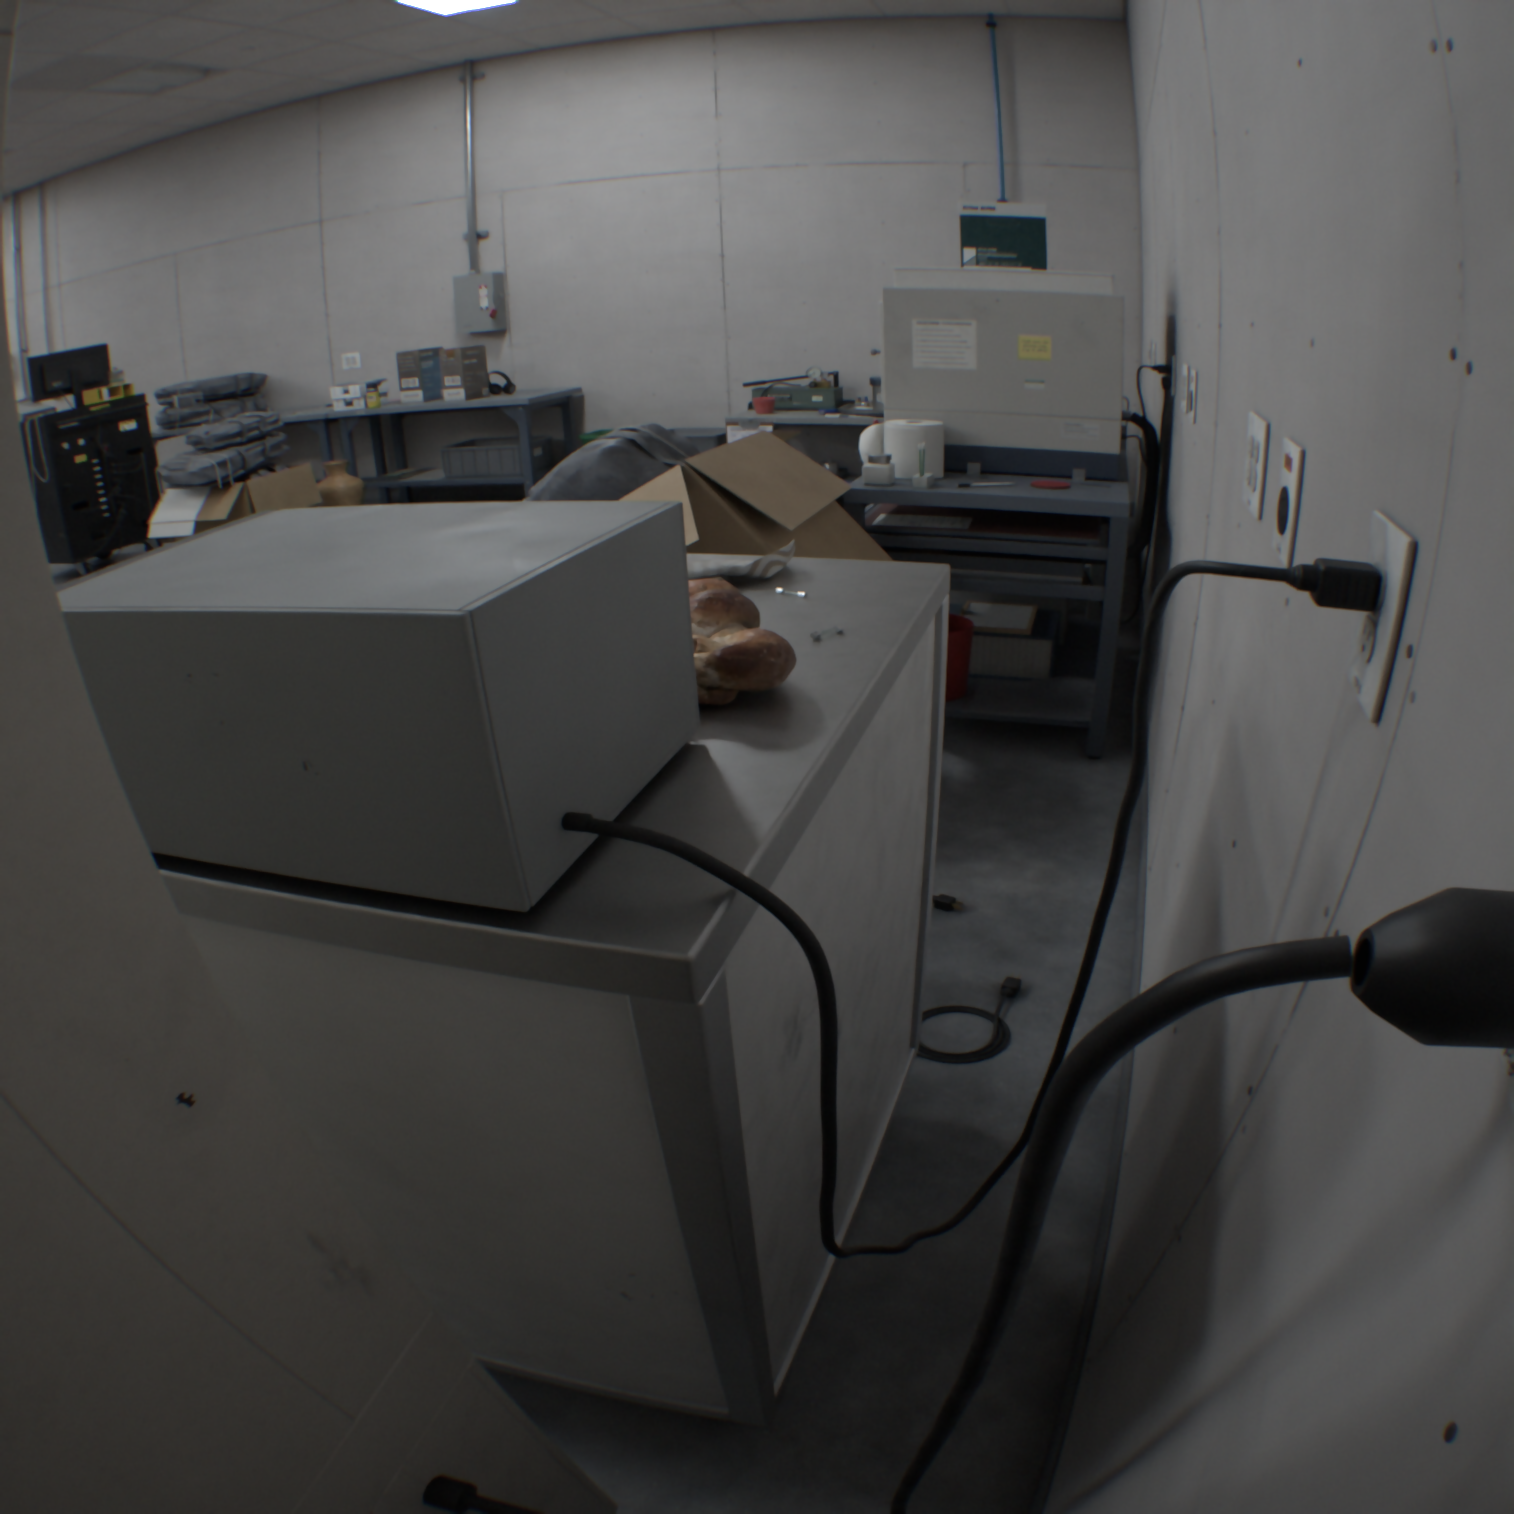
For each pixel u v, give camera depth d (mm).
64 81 3293
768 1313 875
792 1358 1018
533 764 519
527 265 5472
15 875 264
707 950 528
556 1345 924
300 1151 403
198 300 5987
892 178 4753
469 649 449
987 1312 482
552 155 5009
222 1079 357
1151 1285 826
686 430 5798
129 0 2436
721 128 4744
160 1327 306
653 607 631
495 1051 613
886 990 1211
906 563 1161
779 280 5251
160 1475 280
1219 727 1279
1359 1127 437
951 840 2415
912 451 2570
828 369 5506
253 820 546
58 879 281
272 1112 386
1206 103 1254
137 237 5753
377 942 562
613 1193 683
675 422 5888
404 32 3827
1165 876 1690
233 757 523
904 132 4567
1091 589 2522
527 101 4803
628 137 4867
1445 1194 311
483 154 5065
